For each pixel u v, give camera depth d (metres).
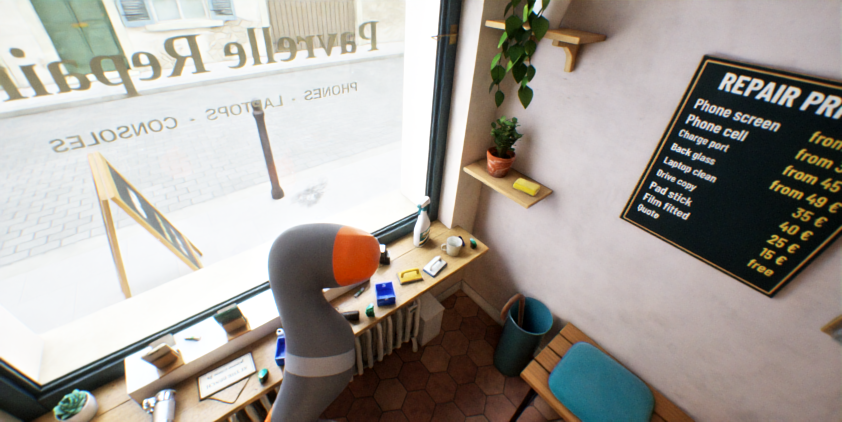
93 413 0.908
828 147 0.687
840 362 0.793
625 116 1.031
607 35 0.991
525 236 1.566
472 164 1.498
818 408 0.858
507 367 1.652
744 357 0.971
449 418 1.522
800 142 0.720
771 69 0.719
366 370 1.698
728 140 0.827
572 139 1.207
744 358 0.972
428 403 1.575
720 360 1.031
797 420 0.907
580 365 1.273
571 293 1.452
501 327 1.944
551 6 0.964
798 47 0.685
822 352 0.816
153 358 0.910
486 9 1.111
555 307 1.559
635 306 1.220
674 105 0.913
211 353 1.038
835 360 0.799
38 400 0.881
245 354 1.097
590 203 1.235
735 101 0.790
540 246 1.510
